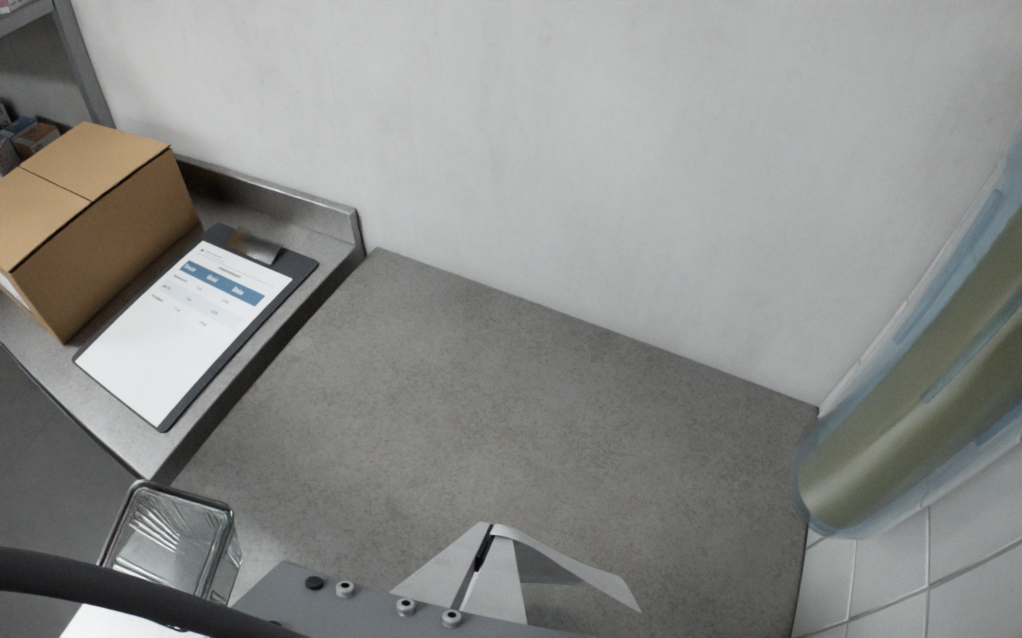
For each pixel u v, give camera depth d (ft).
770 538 1.576
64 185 1.954
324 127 2.050
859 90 1.131
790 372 1.899
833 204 1.382
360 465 1.707
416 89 1.741
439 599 0.586
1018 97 0.905
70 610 3.441
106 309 2.095
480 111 1.704
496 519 1.611
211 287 2.204
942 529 0.882
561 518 1.623
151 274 2.260
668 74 1.353
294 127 2.121
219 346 1.986
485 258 2.201
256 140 2.286
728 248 1.661
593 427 1.855
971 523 0.792
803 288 1.626
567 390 1.958
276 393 1.873
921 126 1.103
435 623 0.469
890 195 1.273
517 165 1.801
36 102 3.072
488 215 2.025
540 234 1.981
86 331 2.000
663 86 1.384
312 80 1.893
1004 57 0.868
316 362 1.980
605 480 1.718
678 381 2.006
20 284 1.639
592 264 1.974
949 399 0.628
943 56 0.958
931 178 1.175
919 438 0.697
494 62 1.551
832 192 1.359
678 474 1.738
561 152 1.690
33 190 1.935
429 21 1.530
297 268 2.310
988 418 0.599
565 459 1.766
